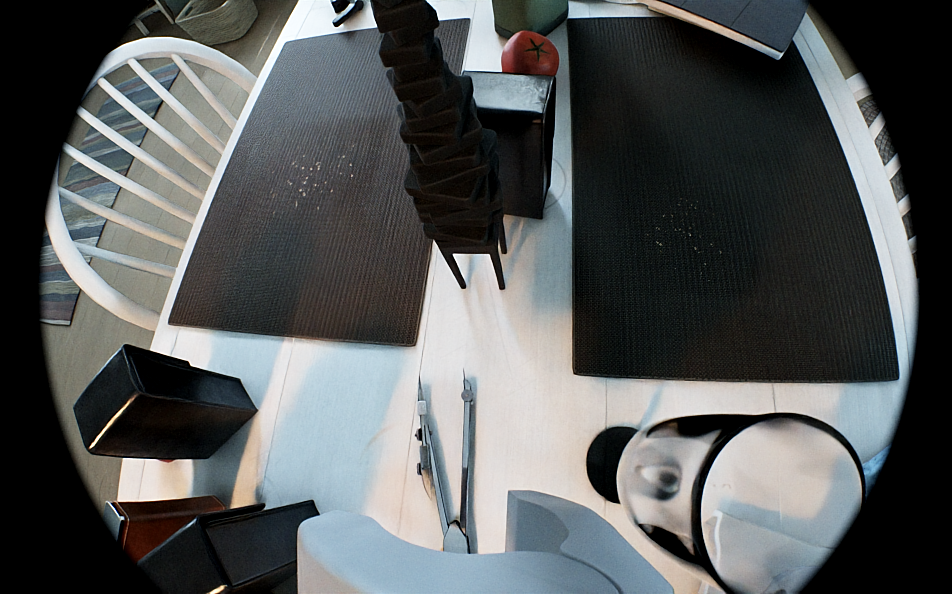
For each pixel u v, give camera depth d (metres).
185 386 0.276
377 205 0.400
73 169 1.811
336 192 0.415
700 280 0.322
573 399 0.305
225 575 0.182
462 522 0.277
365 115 0.452
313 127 0.460
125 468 0.338
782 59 0.399
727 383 0.291
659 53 0.423
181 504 0.270
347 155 0.433
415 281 0.362
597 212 0.359
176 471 0.330
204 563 0.178
